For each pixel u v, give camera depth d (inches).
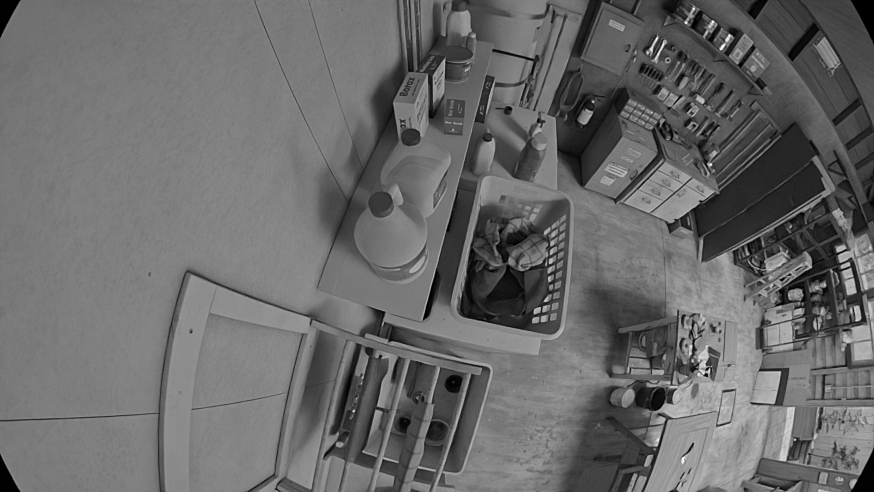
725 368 40.38
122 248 5.78
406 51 33.04
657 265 85.41
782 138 32.14
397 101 25.67
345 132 25.16
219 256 12.82
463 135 34.90
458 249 47.09
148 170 6.58
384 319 42.76
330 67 18.32
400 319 42.80
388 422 22.32
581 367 73.31
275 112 14.43
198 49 6.57
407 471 20.14
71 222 2.96
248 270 15.93
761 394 49.23
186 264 10.14
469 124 35.71
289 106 15.60
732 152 56.51
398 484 19.68
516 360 75.09
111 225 5.04
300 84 15.72
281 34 11.43
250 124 12.61
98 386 3.57
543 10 41.27
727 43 24.49
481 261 38.54
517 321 42.53
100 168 3.95
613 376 69.92
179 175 8.58
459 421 51.21
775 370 47.50
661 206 81.93
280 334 21.25
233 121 11.15
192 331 10.14
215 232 12.16
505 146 55.61
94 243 4.20
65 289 2.71
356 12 17.70
